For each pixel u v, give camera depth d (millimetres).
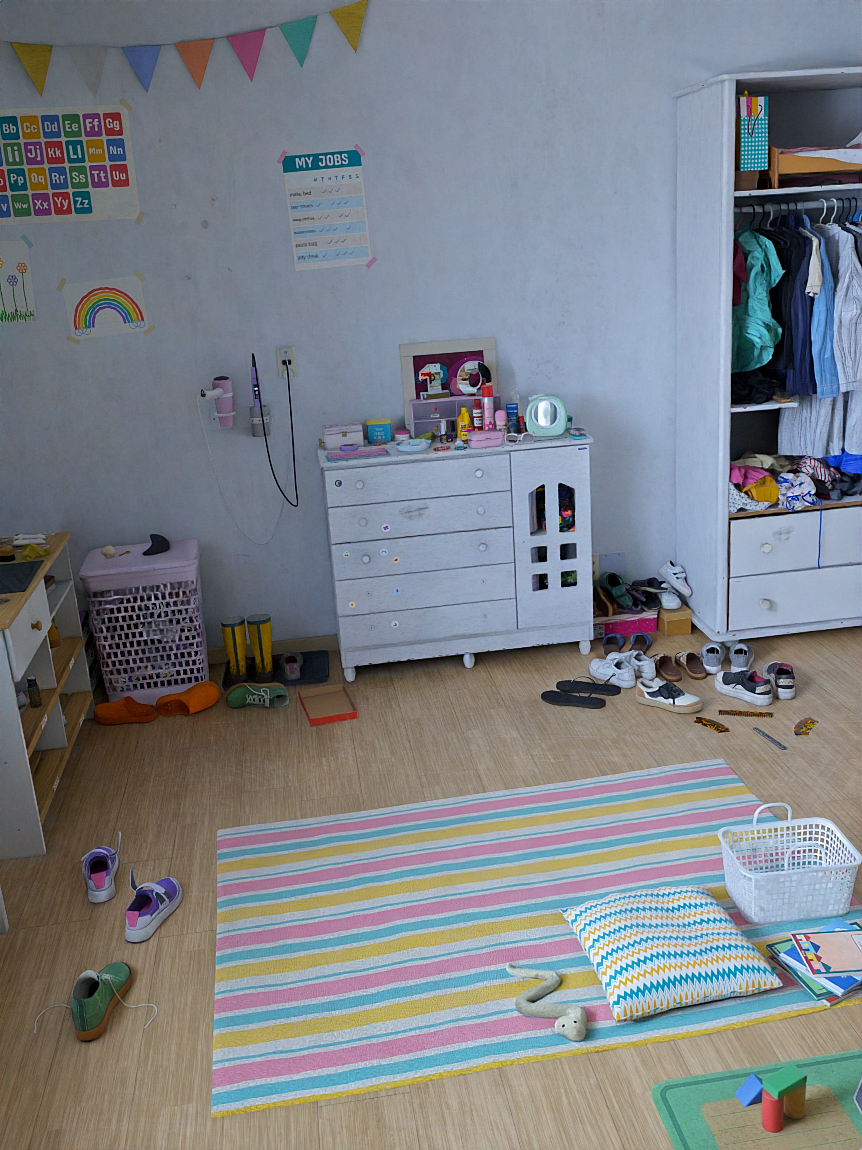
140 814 3449
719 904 2679
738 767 3490
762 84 3982
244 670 4357
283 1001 2551
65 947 2812
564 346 4478
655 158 4313
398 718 4006
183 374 4298
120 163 4046
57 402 4261
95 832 3360
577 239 4361
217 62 3997
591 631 4430
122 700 4109
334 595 4430
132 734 4022
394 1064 2335
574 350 4488
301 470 4473
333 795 3486
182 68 3986
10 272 4101
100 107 3985
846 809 3207
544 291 4402
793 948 2563
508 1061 2323
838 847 2799
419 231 4267
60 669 3776
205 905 2951
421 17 4049
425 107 4141
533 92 4179
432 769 3610
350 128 4125
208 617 4596
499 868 3022
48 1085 2349
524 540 4261
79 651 4017
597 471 4652
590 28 4142
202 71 3984
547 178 4278
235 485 4452
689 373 4405
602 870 2981
